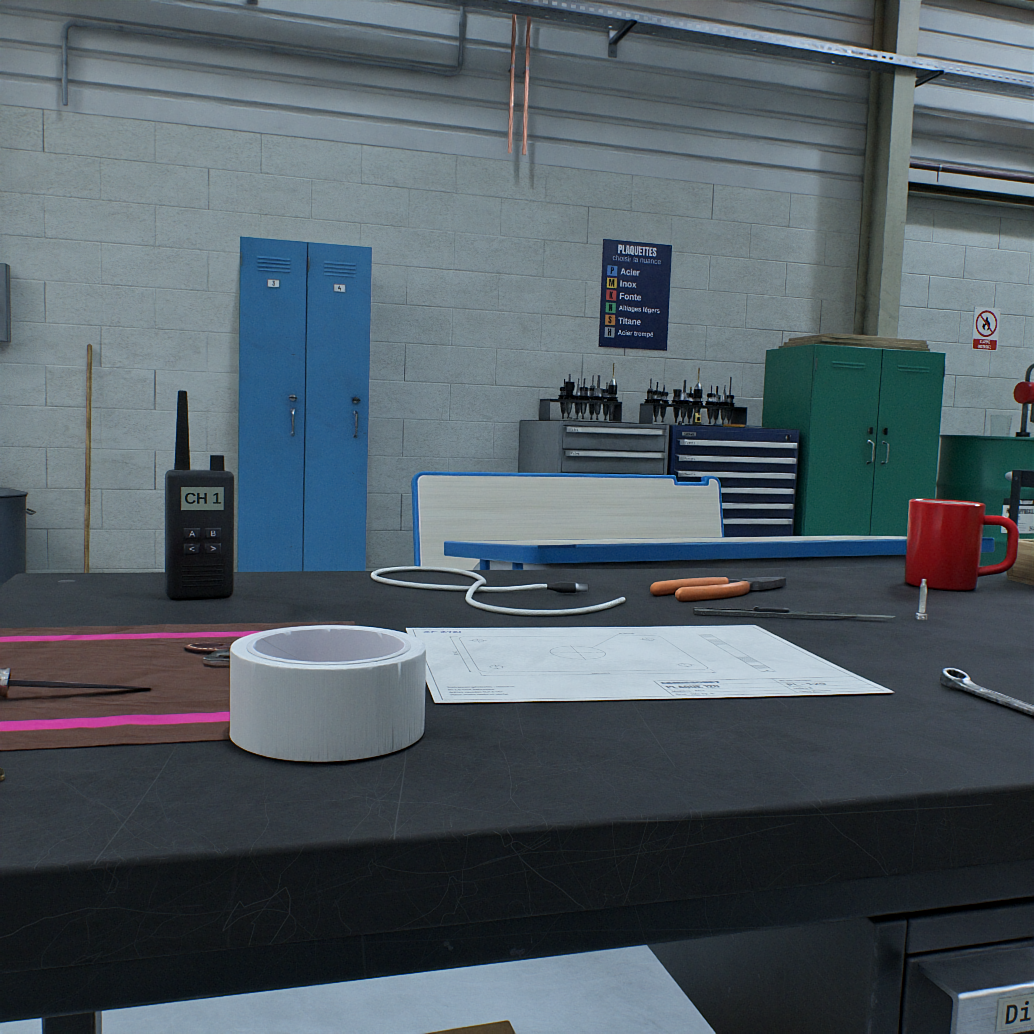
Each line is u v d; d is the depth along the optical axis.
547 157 5.299
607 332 5.493
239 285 4.584
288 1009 1.634
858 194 5.842
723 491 4.975
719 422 5.744
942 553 1.070
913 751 0.517
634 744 0.513
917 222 5.974
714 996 0.664
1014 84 5.767
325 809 0.413
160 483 4.926
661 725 0.548
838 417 5.104
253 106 4.876
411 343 5.202
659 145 5.467
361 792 0.433
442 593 0.949
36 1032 1.548
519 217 5.291
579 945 0.454
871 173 5.838
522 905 0.405
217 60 4.796
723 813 0.428
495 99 5.190
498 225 5.266
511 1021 1.623
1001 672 0.702
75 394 4.775
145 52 4.704
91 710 0.535
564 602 0.923
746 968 0.623
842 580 1.128
